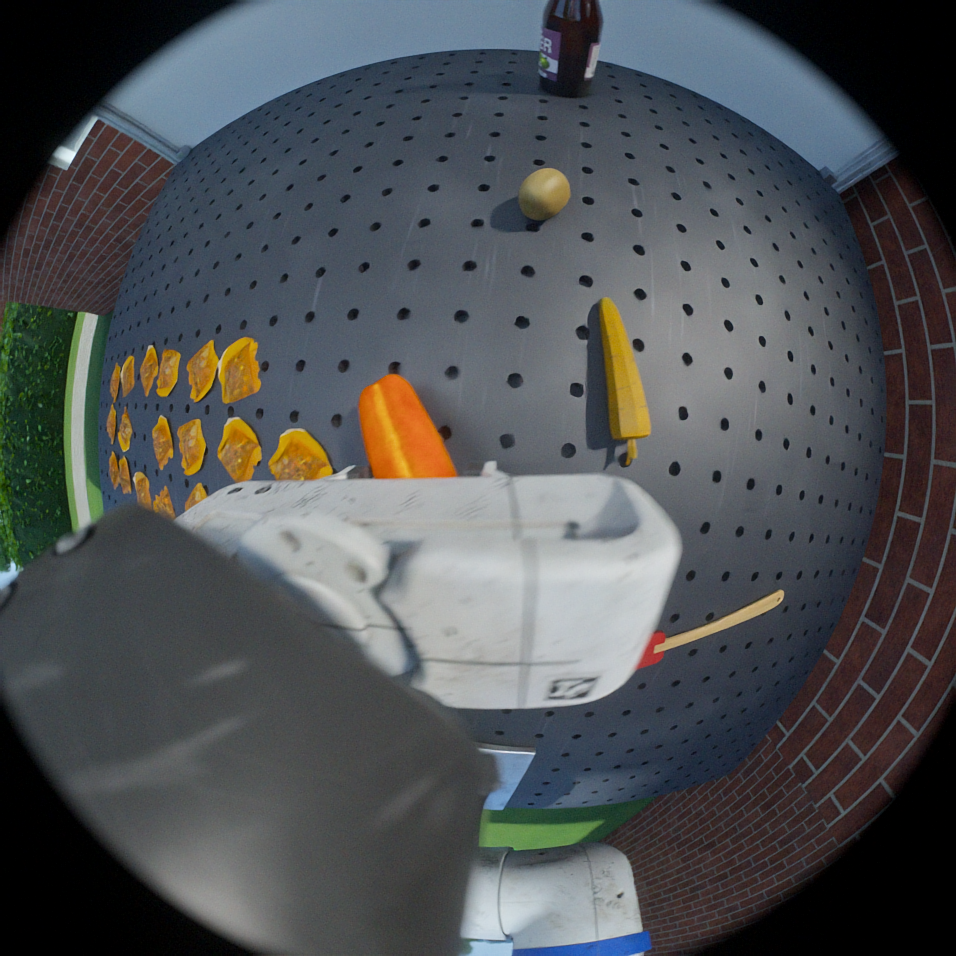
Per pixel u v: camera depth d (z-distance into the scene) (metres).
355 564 0.069
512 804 0.316
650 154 0.178
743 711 0.258
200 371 0.251
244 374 0.248
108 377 0.291
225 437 0.266
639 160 0.183
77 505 1.551
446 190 0.211
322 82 0.177
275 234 0.230
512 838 1.434
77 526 1.635
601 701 0.266
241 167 0.215
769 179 0.150
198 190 0.224
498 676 0.060
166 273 0.249
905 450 0.169
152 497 0.299
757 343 0.201
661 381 0.220
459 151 0.202
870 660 0.153
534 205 0.180
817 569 0.219
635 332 0.217
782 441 0.211
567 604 0.051
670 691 0.258
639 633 0.055
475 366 0.234
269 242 0.232
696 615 0.243
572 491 0.099
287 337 0.245
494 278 0.222
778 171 0.139
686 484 0.229
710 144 0.157
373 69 0.171
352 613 0.066
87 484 1.424
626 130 0.174
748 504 0.224
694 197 0.183
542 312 0.223
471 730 0.288
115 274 0.700
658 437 0.227
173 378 0.265
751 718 0.257
